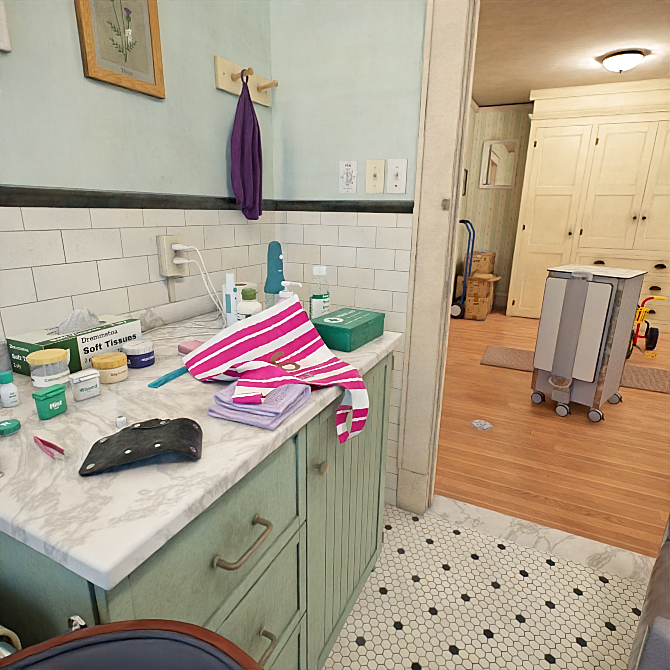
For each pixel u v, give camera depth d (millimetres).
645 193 4319
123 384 830
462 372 3326
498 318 5068
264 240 1665
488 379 3196
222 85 1343
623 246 4509
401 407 1658
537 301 5011
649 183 4285
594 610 1341
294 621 879
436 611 1328
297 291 1748
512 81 4202
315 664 1025
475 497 1864
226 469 566
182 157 1262
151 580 504
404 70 1379
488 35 3129
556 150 4564
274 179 1680
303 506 842
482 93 4641
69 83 950
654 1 2590
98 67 986
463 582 1434
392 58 1385
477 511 1770
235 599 666
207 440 636
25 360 851
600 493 1907
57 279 973
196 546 570
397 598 1370
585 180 4509
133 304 1166
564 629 1278
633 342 3732
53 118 930
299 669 946
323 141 1555
